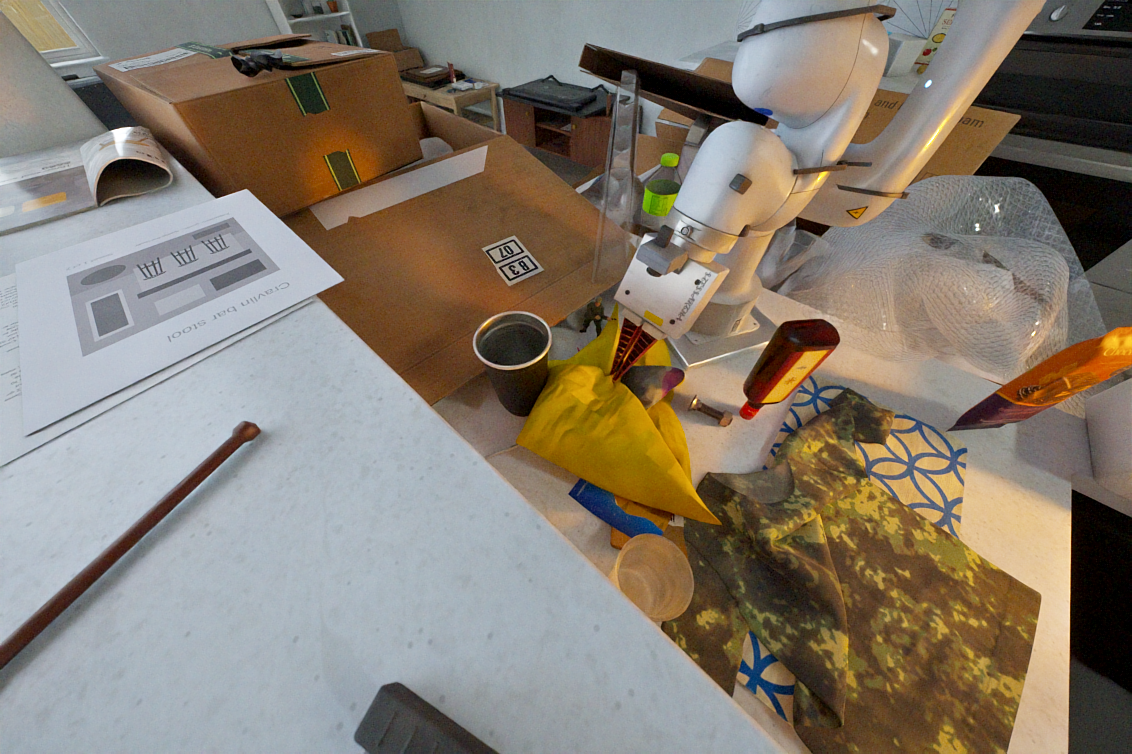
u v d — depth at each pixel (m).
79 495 0.200
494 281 0.606
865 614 0.352
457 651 0.151
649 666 0.146
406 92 3.756
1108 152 1.184
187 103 0.460
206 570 0.174
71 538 0.185
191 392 0.244
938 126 0.311
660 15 2.325
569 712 0.138
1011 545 0.392
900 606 0.355
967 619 0.348
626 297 0.433
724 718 0.136
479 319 0.564
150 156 0.452
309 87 0.547
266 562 0.175
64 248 0.365
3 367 0.264
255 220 0.391
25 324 0.292
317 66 0.576
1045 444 0.464
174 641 0.156
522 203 0.712
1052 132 1.244
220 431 0.224
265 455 0.212
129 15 2.693
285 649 0.153
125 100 0.629
